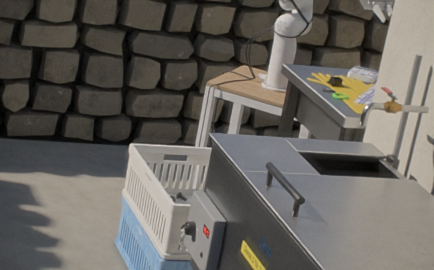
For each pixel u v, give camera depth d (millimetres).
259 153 3436
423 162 3562
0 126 5820
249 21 5910
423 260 2885
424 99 3579
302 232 2922
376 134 3859
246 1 5879
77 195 5184
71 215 4965
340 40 6110
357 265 2787
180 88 5926
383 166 3586
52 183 5266
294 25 4700
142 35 5773
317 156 3654
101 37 5712
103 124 5869
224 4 5921
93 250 4675
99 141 6006
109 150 5798
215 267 3408
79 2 5691
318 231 2946
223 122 6155
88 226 4888
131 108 5885
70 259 4562
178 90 6034
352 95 4184
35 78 5784
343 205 3150
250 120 6170
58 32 5626
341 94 4159
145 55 5872
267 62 6127
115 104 5849
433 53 3545
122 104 5970
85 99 5791
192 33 5944
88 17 5665
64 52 5672
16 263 4450
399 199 3270
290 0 4678
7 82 5689
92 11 5659
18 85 5656
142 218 4430
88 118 5831
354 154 3588
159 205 4247
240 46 5966
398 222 3100
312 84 4243
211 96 4747
